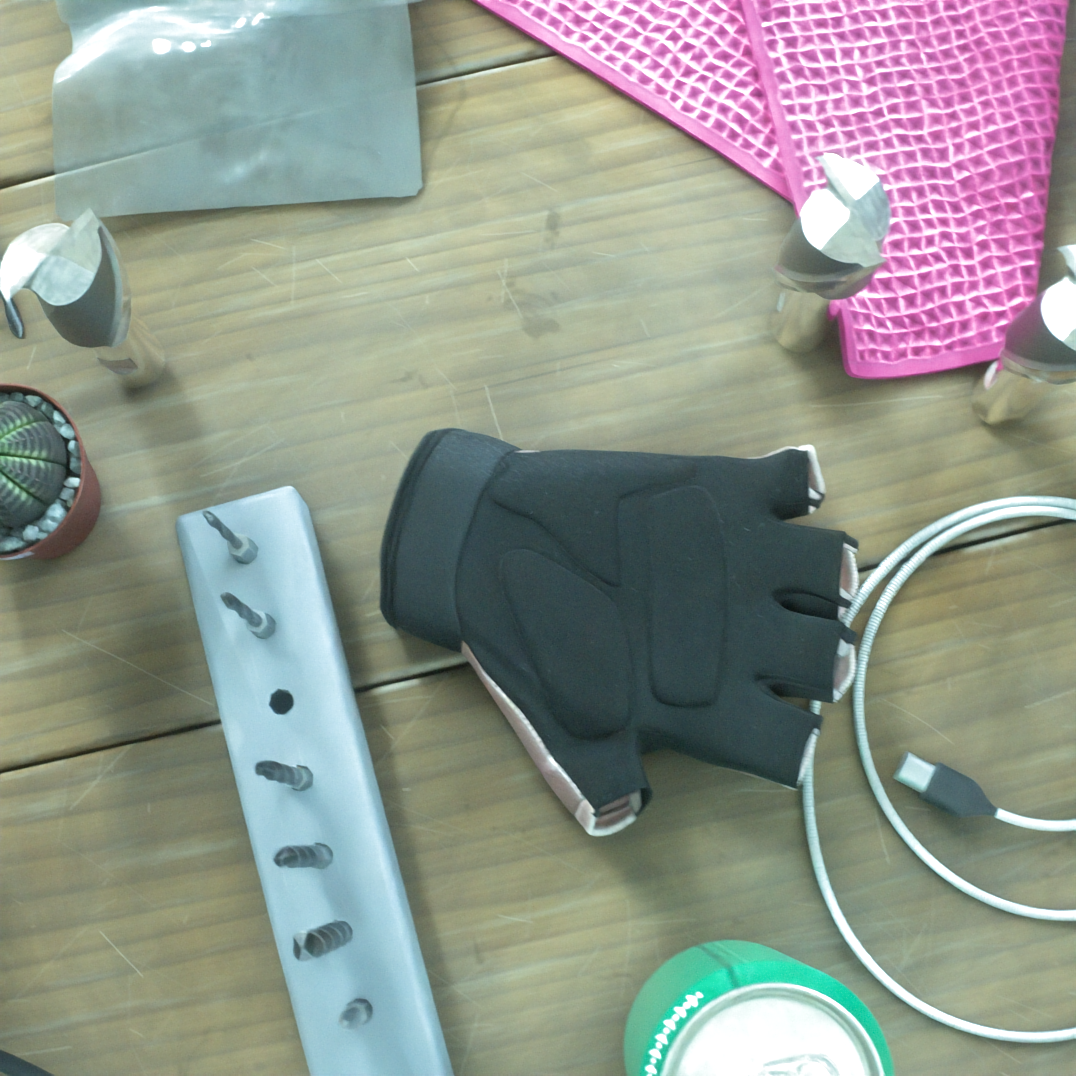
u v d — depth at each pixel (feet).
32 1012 1.759
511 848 1.782
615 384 1.865
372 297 1.886
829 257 1.528
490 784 1.794
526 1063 1.744
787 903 1.767
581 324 1.877
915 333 1.859
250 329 1.882
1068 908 1.761
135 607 1.831
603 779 1.684
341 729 1.708
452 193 1.905
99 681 1.818
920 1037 1.741
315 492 1.850
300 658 1.720
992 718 1.796
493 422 1.860
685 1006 1.389
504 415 1.861
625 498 1.749
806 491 1.736
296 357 1.876
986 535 1.834
